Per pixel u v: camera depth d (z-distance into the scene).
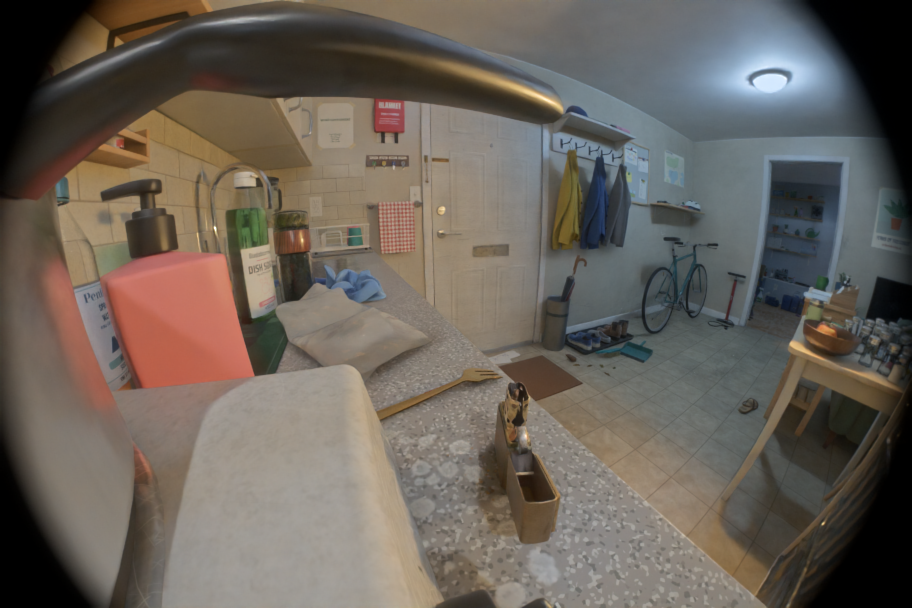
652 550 0.083
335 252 1.240
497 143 1.732
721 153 2.290
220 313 0.148
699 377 1.609
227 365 0.154
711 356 1.867
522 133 1.769
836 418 0.644
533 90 0.084
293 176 1.352
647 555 0.082
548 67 1.646
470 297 1.990
